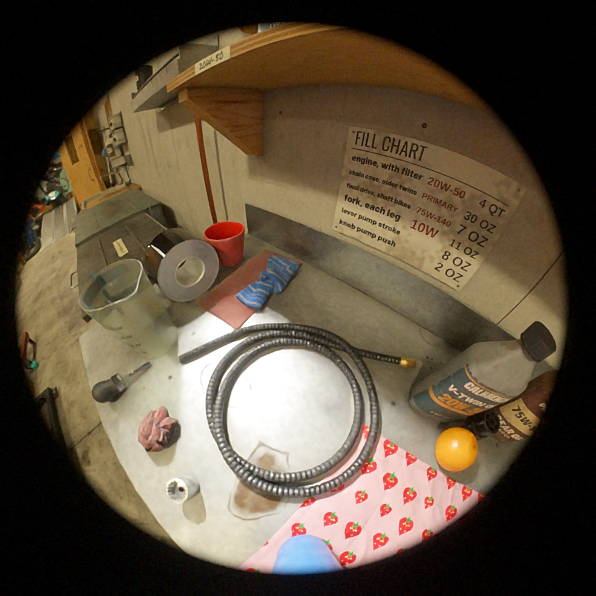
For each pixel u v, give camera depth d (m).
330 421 0.268
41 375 0.891
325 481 0.207
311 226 0.459
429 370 0.323
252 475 0.196
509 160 0.140
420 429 0.250
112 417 0.232
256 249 0.575
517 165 0.135
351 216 0.370
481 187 0.189
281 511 0.177
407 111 0.195
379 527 0.153
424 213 0.273
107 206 0.956
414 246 0.318
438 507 0.157
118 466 0.678
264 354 0.344
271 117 0.336
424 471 0.202
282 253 0.564
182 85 0.186
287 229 0.511
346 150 0.294
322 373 0.323
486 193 0.188
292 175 0.404
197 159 0.590
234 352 0.329
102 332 0.344
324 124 0.288
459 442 0.182
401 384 0.307
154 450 0.198
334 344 0.347
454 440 0.189
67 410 0.797
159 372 0.303
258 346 0.338
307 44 0.096
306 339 0.360
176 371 0.308
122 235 0.643
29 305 1.372
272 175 0.439
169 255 0.323
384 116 0.221
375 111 0.223
